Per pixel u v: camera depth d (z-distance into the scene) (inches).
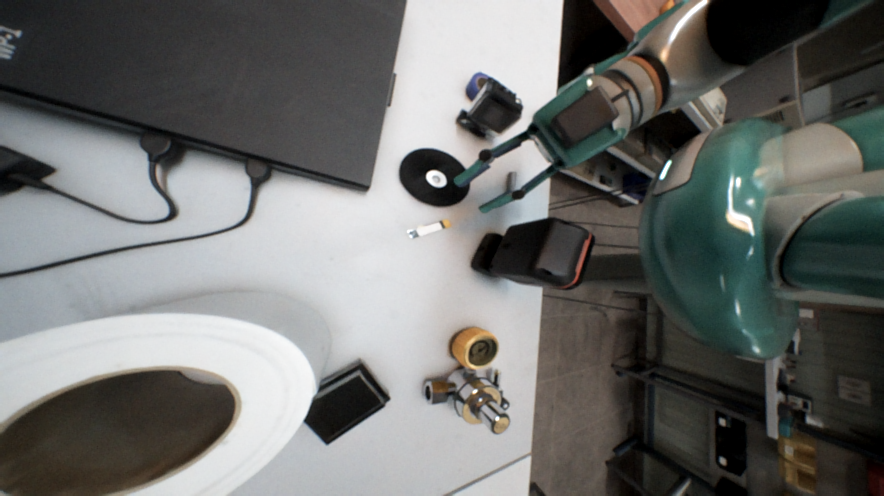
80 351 3.77
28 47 5.04
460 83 12.73
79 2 5.42
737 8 4.79
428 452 11.05
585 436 63.61
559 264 8.46
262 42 7.36
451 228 12.12
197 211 7.36
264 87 7.37
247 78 7.14
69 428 4.31
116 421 4.99
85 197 6.27
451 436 11.71
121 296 6.53
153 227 6.88
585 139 6.71
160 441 5.03
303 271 8.74
